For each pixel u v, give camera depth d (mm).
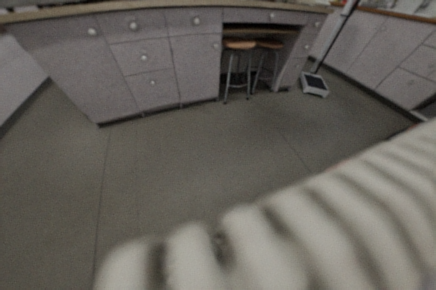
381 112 1461
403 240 116
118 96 981
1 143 1011
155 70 936
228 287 100
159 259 134
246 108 1350
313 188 154
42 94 1503
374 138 1177
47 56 646
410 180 139
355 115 1389
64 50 657
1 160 907
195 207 785
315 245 102
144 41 772
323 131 1202
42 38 587
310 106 1437
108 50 738
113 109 1046
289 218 125
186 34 820
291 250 117
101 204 762
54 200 754
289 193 147
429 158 175
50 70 697
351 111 1431
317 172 939
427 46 1116
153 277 109
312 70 1696
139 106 1116
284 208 132
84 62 736
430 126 228
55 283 528
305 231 111
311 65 2236
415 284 90
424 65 1166
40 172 863
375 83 1574
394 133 1134
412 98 1304
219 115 1270
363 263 110
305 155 1028
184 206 785
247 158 998
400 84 1363
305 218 118
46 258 580
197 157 992
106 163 934
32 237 628
